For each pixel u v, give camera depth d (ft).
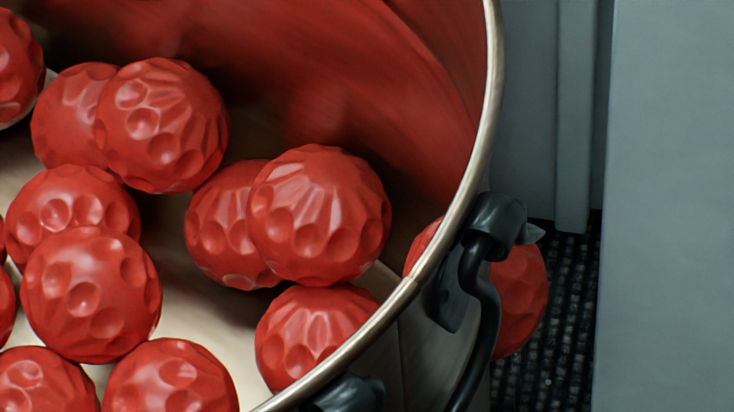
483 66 2.328
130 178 3.117
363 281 3.245
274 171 2.969
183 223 3.332
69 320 2.937
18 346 3.013
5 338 3.025
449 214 2.099
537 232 2.225
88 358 2.993
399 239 3.146
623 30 2.219
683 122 2.314
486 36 2.234
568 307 3.195
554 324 3.179
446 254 2.152
